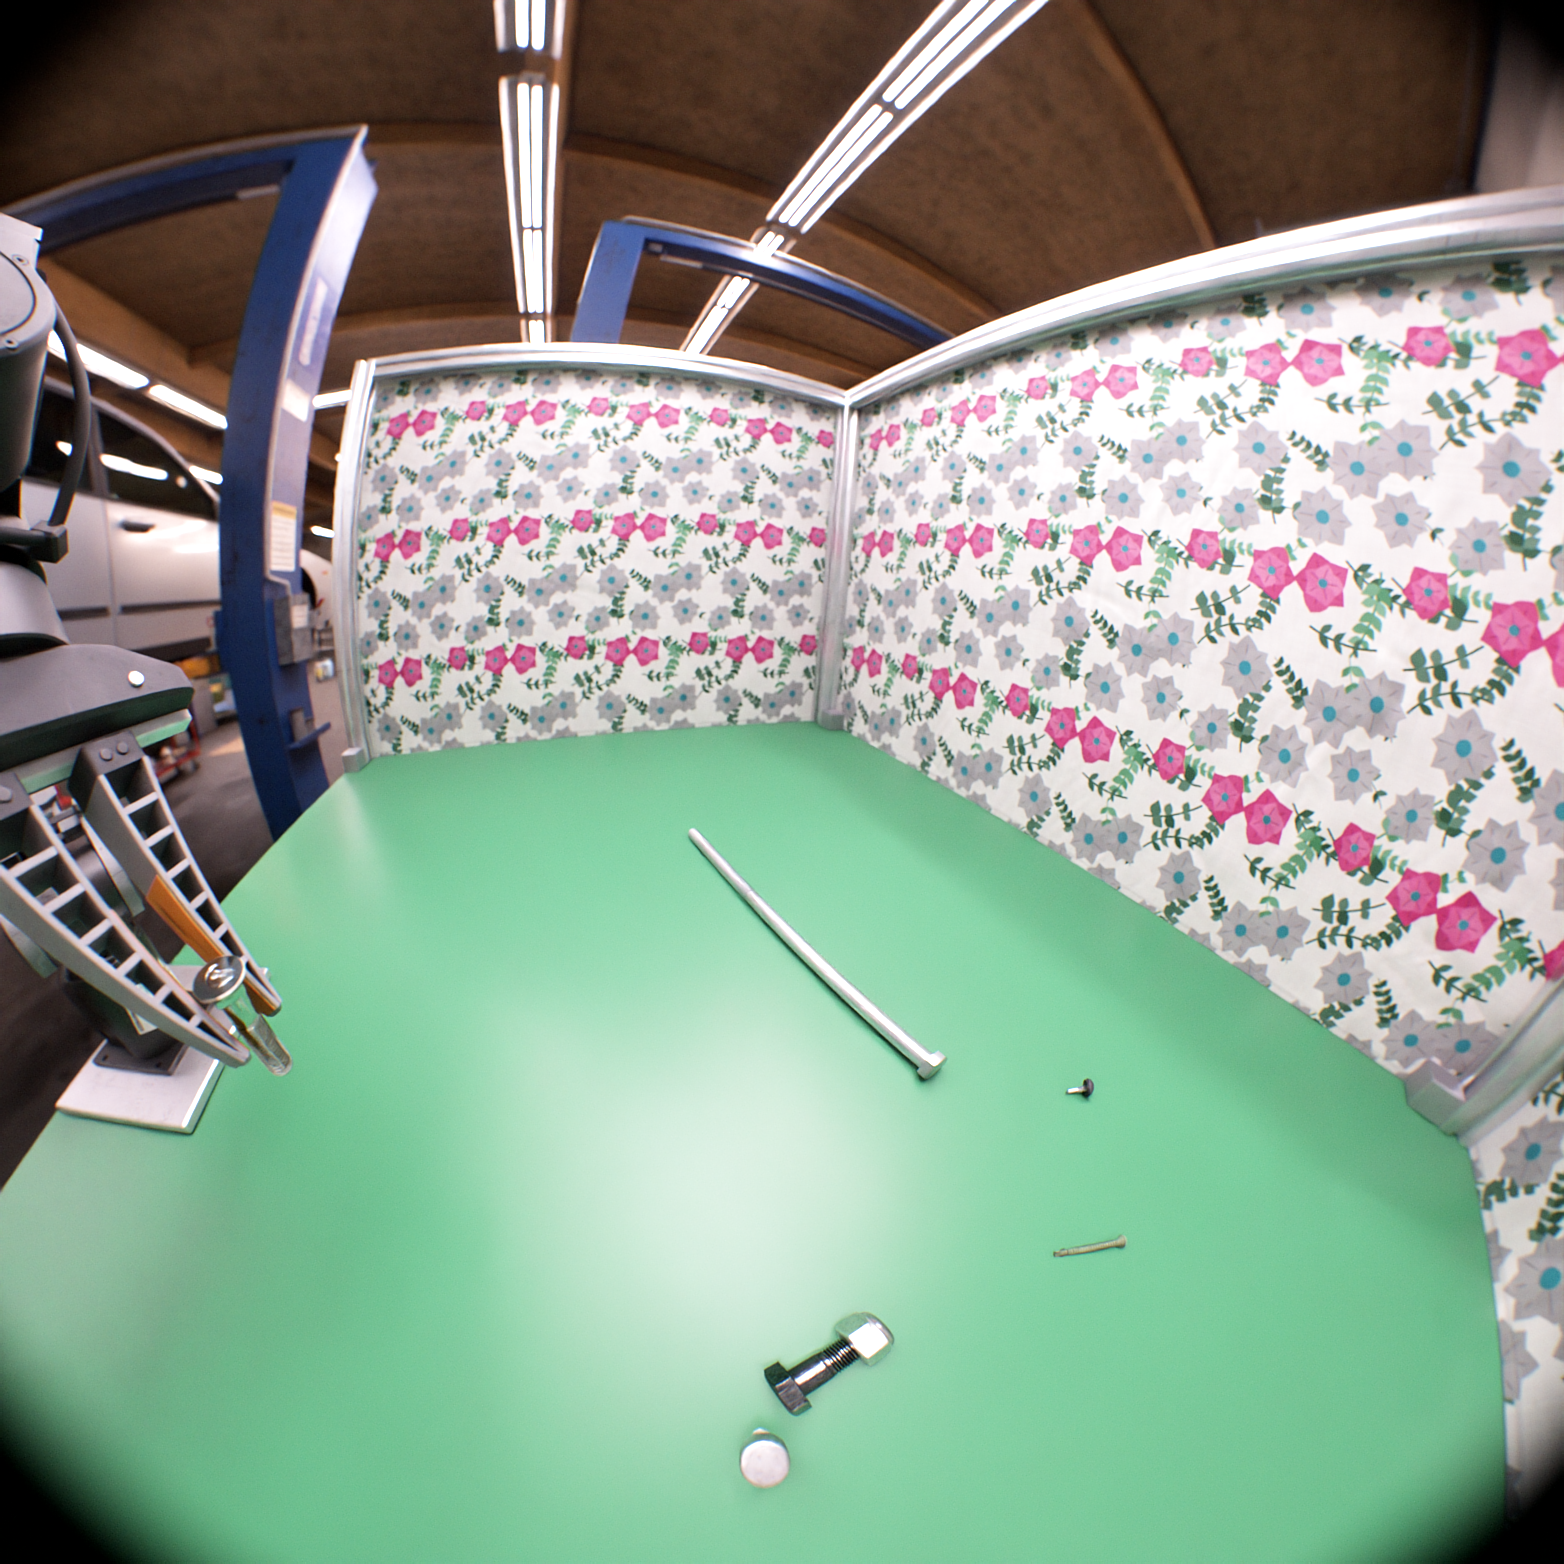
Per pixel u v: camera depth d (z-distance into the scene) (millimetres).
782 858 478
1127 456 325
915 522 687
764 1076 229
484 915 320
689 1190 148
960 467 567
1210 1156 115
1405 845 116
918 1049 236
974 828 572
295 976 174
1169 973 285
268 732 967
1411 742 113
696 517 748
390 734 608
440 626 600
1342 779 178
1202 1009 233
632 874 421
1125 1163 136
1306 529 171
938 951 348
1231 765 293
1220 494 242
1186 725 340
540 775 616
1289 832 230
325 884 280
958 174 1042
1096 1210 114
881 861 485
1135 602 375
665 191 1354
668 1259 108
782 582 873
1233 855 289
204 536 650
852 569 875
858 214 1652
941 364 495
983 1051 244
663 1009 272
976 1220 128
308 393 659
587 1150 158
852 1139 187
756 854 481
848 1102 212
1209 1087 162
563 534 652
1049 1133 172
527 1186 126
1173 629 338
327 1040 146
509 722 727
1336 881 178
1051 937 358
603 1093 197
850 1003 283
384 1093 137
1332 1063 122
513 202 856
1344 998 146
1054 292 2031
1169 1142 137
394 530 487
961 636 642
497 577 624
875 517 781
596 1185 139
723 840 503
